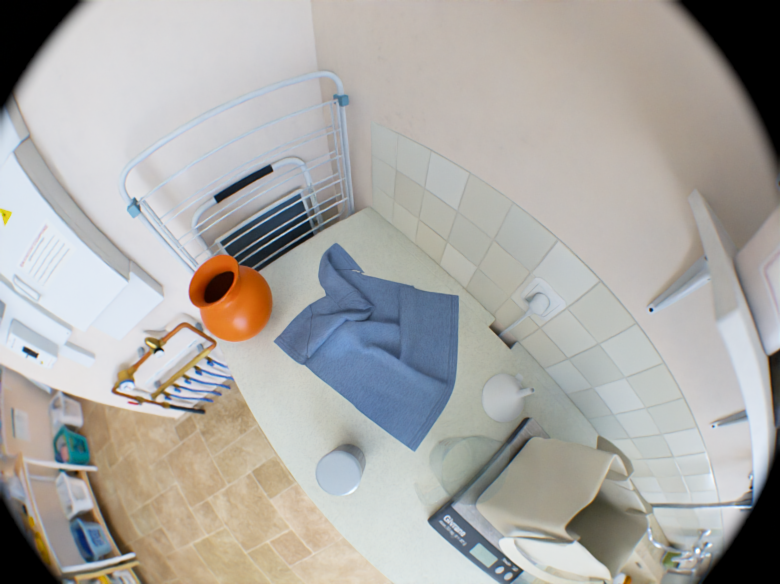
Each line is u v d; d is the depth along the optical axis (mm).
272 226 779
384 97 422
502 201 381
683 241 146
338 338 546
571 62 143
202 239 631
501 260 468
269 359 544
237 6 219
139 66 185
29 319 202
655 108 96
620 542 145
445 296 621
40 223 152
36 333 234
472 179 404
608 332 321
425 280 645
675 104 68
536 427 429
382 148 540
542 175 292
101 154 254
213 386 1253
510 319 546
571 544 138
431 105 359
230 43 294
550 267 374
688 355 179
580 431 449
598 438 280
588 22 82
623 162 176
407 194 585
